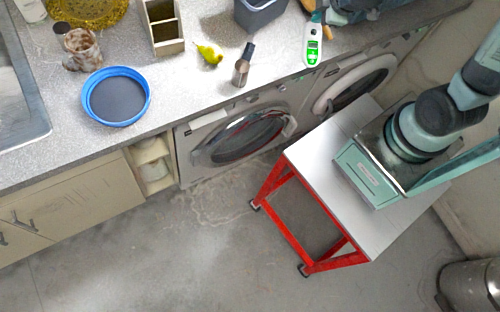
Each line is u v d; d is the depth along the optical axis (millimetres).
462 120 781
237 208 1835
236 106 1226
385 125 957
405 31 1279
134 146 1334
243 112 1340
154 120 973
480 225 1760
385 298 1766
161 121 975
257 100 1283
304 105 1603
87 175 1100
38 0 973
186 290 1648
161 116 981
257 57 1108
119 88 990
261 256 1758
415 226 1940
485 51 660
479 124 1547
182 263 1692
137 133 951
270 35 1150
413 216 1125
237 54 1101
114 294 1598
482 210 1714
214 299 1650
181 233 1745
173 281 1655
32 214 1146
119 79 1003
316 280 1751
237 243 1766
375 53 1475
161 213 1769
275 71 1097
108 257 1655
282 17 1188
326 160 1157
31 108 933
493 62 664
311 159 1151
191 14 1137
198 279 1674
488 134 1528
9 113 1096
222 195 1850
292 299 1700
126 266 1651
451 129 786
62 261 1620
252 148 1665
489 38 646
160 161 1662
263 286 1704
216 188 1860
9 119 1089
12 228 1163
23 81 959
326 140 1187
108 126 947
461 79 736
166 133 1190
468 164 680
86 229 1689
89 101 963
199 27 1121
